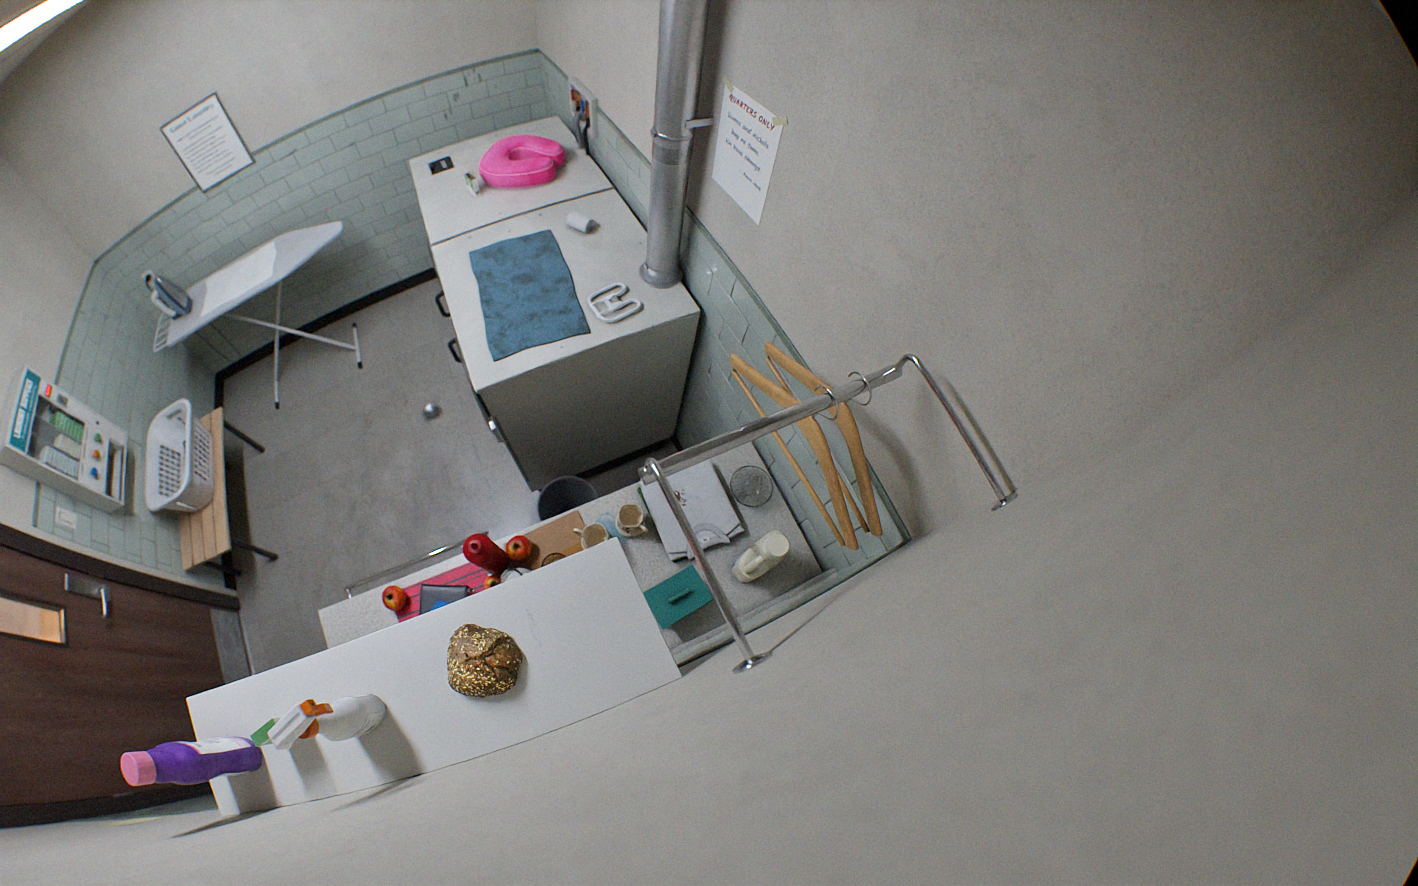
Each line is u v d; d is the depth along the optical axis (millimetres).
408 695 647
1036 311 481
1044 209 402
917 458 838
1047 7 237
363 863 208
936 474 800
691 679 605
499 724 639
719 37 770
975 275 555
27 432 833
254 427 2471
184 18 798
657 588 1239
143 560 1450
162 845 289
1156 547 127
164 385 1921
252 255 1872
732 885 102
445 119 1944
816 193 791
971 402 659
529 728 639
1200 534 102
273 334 2555
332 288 2526
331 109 1593
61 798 533
